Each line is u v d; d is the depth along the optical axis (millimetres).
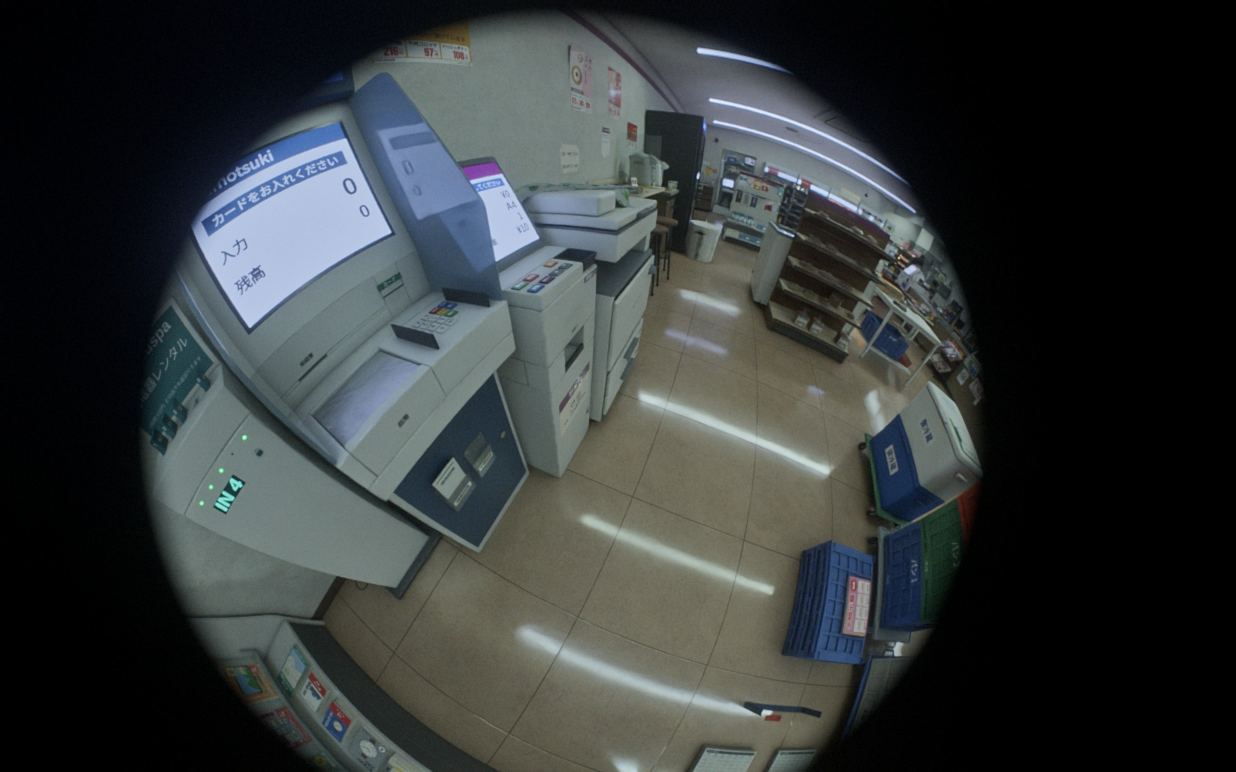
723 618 874
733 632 830
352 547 709
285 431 546
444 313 527
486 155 840
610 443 1421
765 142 3473
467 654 846
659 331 2004
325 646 701
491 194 583
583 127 1235
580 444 1425
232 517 322
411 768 354
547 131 1023
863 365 1816
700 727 598
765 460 1302
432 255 513
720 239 3877
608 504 1226
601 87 1084
